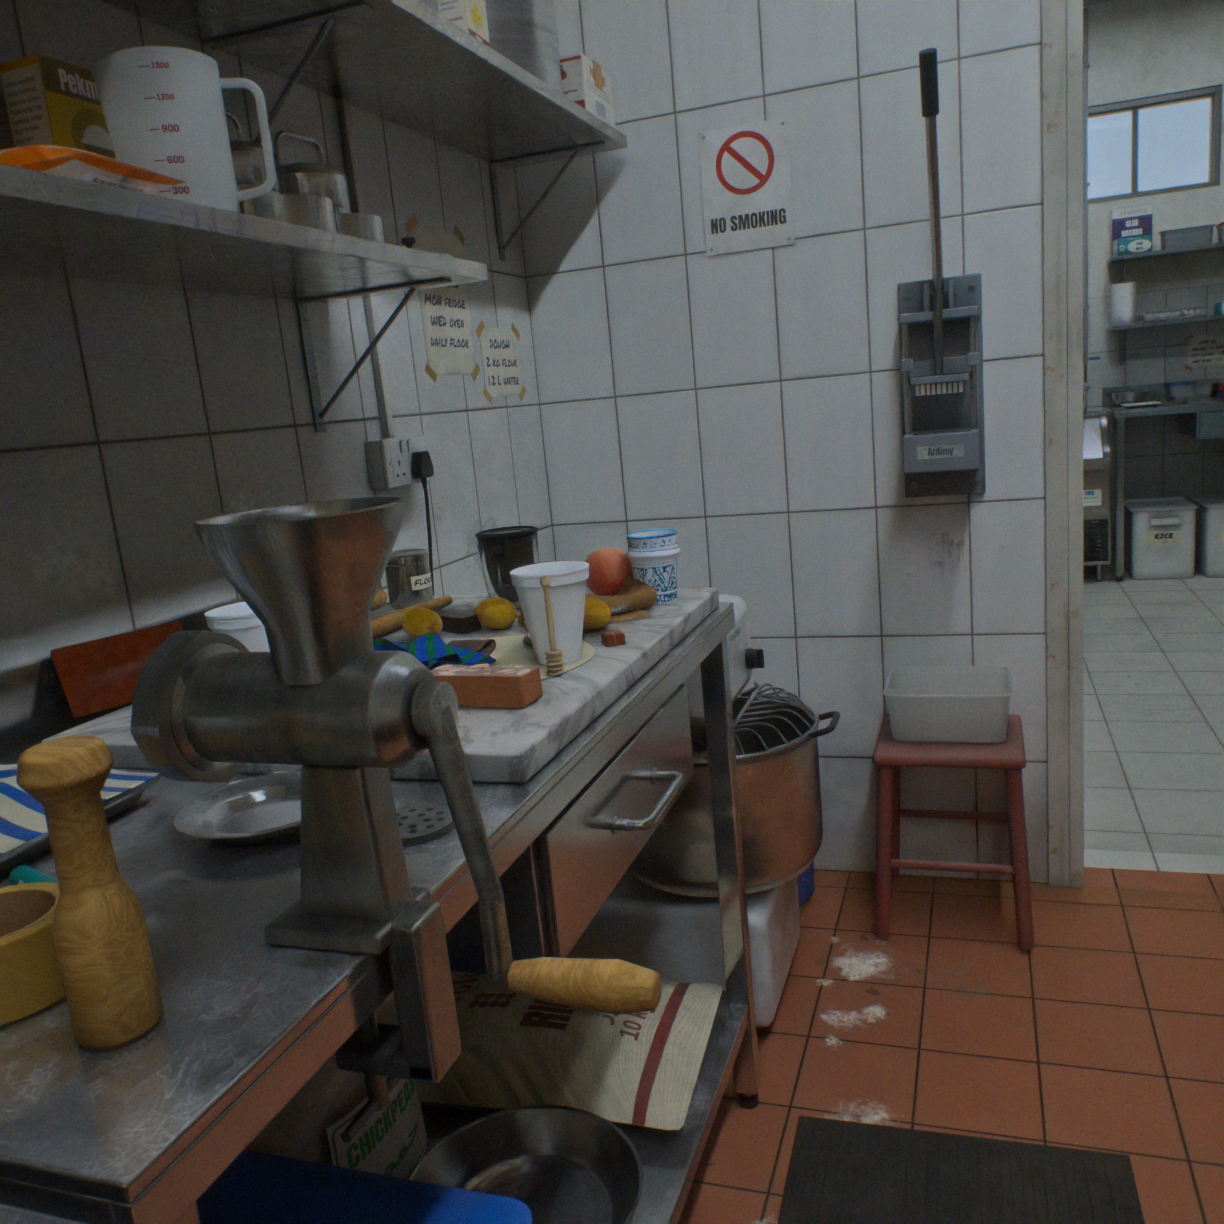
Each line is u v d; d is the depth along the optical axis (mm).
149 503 1354
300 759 636
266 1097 555
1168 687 3741
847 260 2259
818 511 2400
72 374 1243
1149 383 5837
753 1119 1734
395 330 1936
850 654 2450
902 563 2365
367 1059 684
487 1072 1492
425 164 2054
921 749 2164
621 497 2545
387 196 1919
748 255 2323
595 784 1034
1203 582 5336
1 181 820
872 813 2520
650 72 2303
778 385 2365
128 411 1324
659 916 1907
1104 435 5472
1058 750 2336
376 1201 983
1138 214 5618
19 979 603
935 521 2322
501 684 1040
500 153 2247
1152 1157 1572
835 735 2506
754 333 2357
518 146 2202
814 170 2240
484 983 1696
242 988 620
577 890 982
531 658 1238
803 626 2471
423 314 2033
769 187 2273
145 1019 577
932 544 2335
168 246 1101
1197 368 5746
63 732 1112
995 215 2149
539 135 2129
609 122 2242
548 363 2528
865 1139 1657
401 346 1955
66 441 1233
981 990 2033
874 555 2381
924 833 2490
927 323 2221
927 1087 1772
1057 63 2045
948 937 2234
